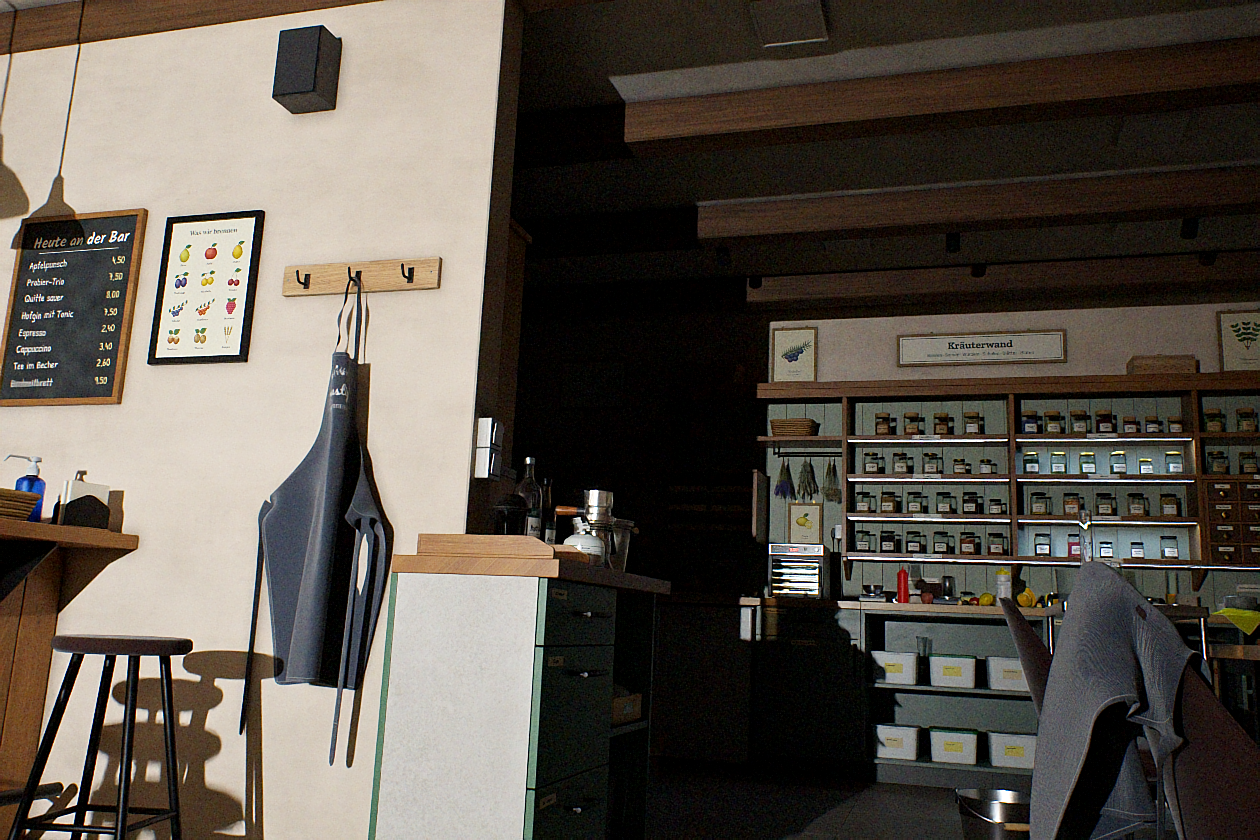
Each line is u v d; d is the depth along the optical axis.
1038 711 2.967
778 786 5.039
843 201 4.811
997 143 4.247
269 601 2.861
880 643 5.961
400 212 3.009
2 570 2.844
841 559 6.119
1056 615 3.721
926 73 3.726
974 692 5.244
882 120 3.767
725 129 3.907
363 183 3.065
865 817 4.294
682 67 3.776
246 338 3.053
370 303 2.977
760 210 4.919
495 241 2.969
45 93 3.506
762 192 4.822
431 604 2.304
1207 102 3.546
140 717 2.924
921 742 5.797
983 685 5.708
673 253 5.662
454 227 2.947
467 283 2.899
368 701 2.736
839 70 3.750
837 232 4.836
